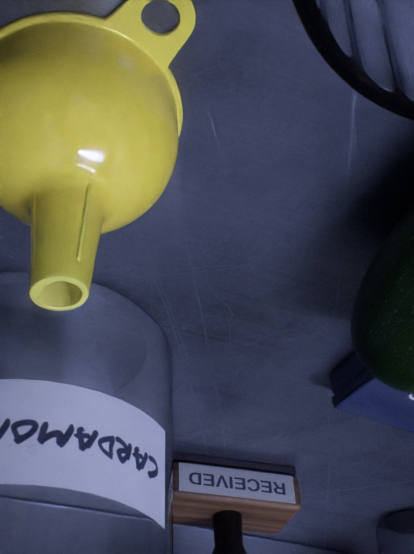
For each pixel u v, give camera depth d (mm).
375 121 241
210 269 288
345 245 282
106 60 205
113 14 209
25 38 207
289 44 220
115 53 208
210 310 306
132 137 205
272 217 270
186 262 285
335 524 459
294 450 393
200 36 217
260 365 336
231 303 304
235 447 388
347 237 279
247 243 279
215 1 209
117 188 209
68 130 199
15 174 205
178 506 382
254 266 288
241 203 264
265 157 249
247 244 279
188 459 388
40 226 195
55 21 209
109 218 215
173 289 296
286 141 245
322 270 292
